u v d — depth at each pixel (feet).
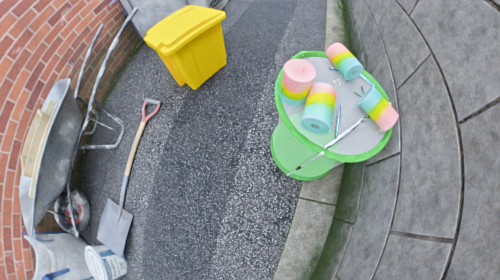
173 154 2.779
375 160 1.725
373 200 1.530
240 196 2.600
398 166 1.244
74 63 1.624
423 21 0.706
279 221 2.494
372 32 2.032
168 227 2.425
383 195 1.370
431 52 0.738
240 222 2.490
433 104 0.807
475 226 0.245
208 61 2.787
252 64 3.281
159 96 3.125
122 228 2.220
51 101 1.125
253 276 2.224
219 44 2.626
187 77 2.661
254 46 3.444
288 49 3.415
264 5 4.082
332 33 3.665
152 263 2.183
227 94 3.082
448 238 0.411
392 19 1.297
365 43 2.391
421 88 0.964
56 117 0.936
